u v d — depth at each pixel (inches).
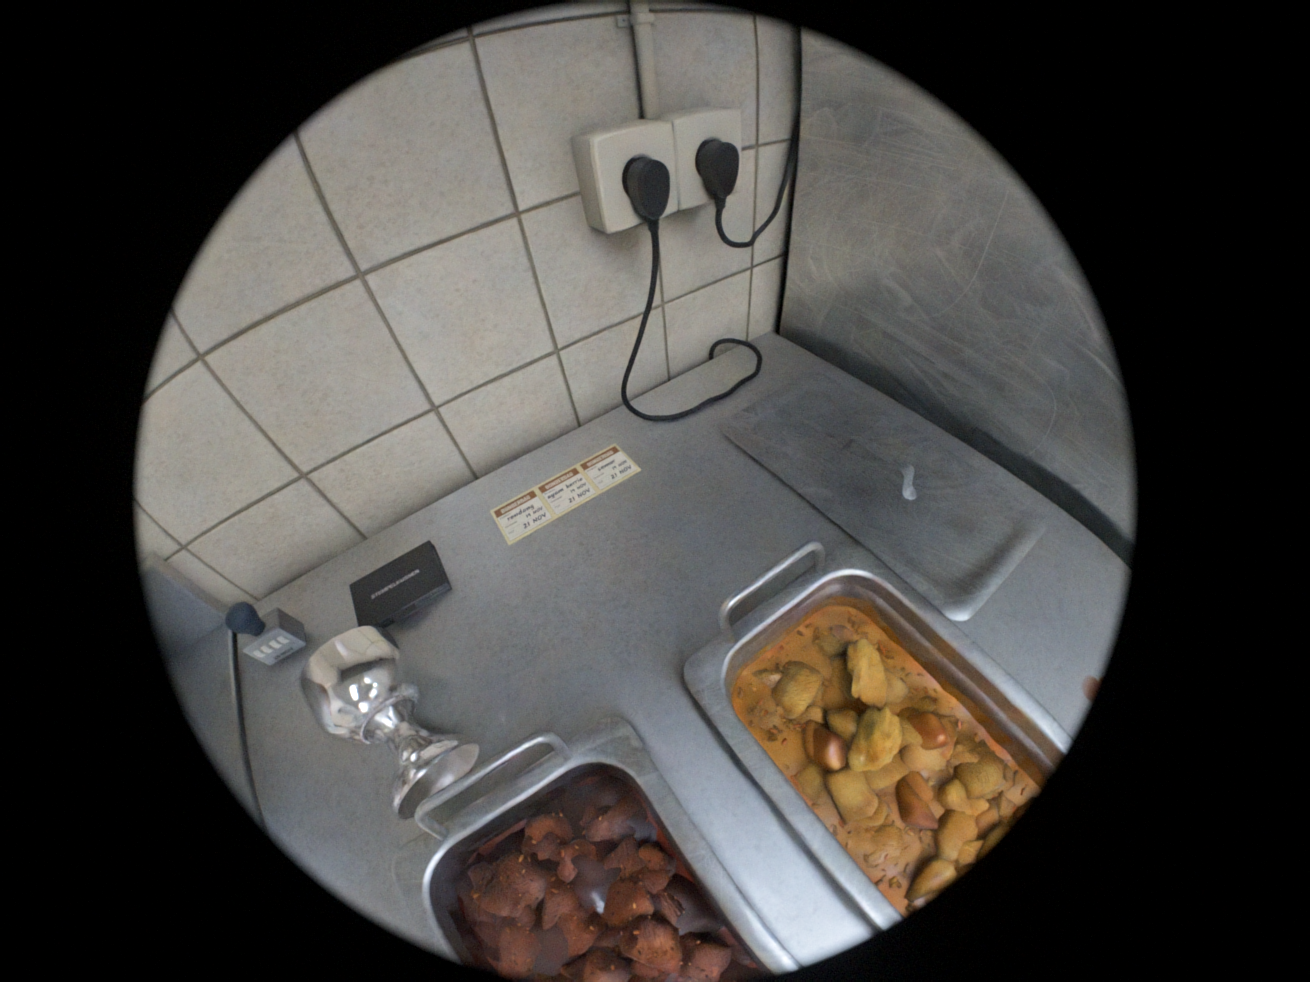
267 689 14.76
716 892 8.18
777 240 22.29
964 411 18.43
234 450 14.09
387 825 11.64
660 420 21.37
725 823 10.98
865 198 17.15
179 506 13.78
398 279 14.05
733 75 15.26
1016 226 12.65
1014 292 14.07
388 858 11.02
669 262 19.65
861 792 9.87
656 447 20.36
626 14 11.89
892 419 19.45
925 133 13.40
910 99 12.90
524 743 9.45
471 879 9.34
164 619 14.75
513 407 19.98
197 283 10.37
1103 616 12.47
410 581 16.58
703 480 18.73
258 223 10.59
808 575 12.62
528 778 10.08
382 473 18.26
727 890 8.17
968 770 9.84
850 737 10.72
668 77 14.20
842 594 13.23
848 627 13.12
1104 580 13.27
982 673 10.21
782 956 7.10
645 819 10.19
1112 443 13.08
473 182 13.41
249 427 13.99
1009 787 9.41
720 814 11.14
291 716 14.04
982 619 13.40
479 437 19.96
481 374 18.08
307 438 15.50
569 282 17.67
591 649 14.62
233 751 13.18
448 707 13.86
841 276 20.40
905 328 18.95
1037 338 14.15
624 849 9.46
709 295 22.22
